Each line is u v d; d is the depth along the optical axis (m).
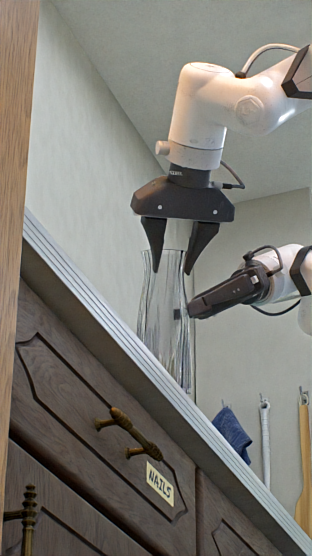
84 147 3.086
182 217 1.700
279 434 3.361
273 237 3.690
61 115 2.981
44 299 1.216
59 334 1.186
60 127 2.960
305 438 3.283
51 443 1.122
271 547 1.732
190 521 1.434
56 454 1.127
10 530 1.014
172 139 1.663
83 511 1.158
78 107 3.100
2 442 0.957
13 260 1.040
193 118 1.635
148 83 3.332
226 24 3.135
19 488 1.045
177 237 3.664
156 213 1.688
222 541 1.531
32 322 1.134
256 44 3.198
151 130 3.505
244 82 1.599
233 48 3.212
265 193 3.764
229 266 3.698
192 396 3.507
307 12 3.095
